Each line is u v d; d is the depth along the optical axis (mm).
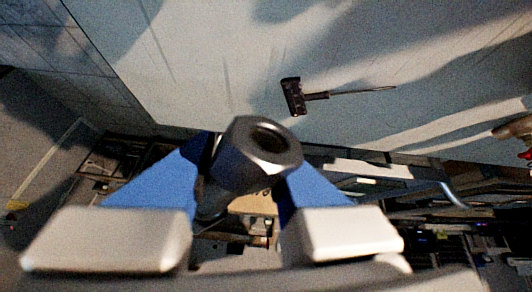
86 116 1769
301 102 256
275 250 1990
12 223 1204
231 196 53
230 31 180
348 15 156
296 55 200
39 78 1263
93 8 164
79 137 1815
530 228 1923
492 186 429
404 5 142
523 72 181
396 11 148
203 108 311
